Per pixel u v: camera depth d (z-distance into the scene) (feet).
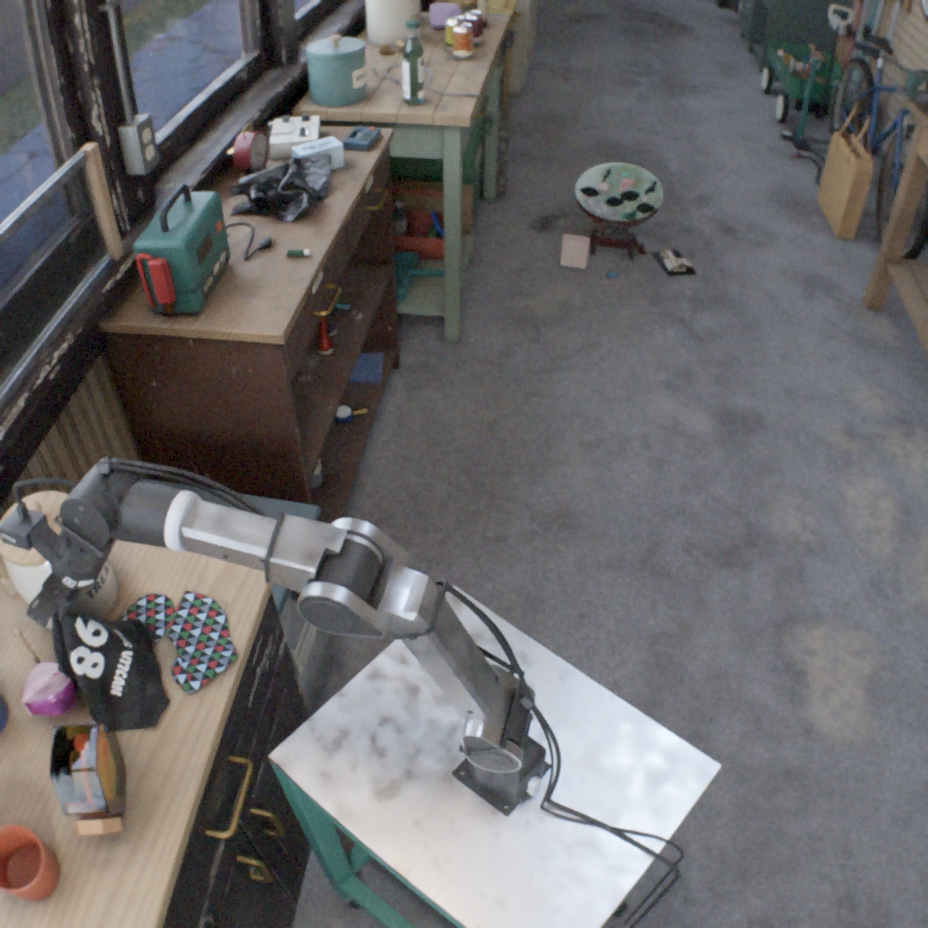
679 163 12.698
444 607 2.548
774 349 9.242
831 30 15.372
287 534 2.416
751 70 16.604
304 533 2.423
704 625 6.642
